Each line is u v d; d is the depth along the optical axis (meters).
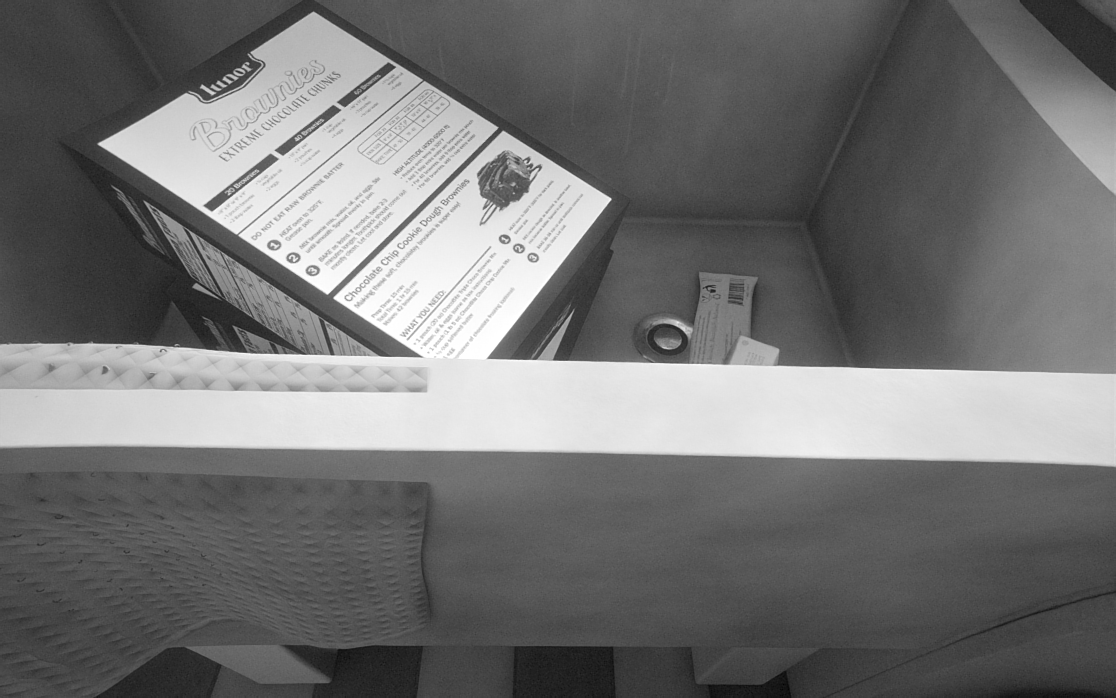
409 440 0.240
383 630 0.400
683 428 0.250
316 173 0.389
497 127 0.438
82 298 0.511
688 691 0.967
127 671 0.391
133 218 0.406
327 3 0.548
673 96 0.620
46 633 0.335
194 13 0.557
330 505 0.265
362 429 0.242
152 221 0.389
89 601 0.333
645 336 0.634
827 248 0.690
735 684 0.970
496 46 0.579
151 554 0.316
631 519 0.295
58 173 0.493
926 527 0.303
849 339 0.635
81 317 0.510
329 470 0.251
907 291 0.536
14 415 0.240
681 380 0.264
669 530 0.306
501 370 0.262
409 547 0.310
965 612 0.423
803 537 0.313
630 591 0.384
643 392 0.259
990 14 0.483
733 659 0.824
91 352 0.255
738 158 0.678
